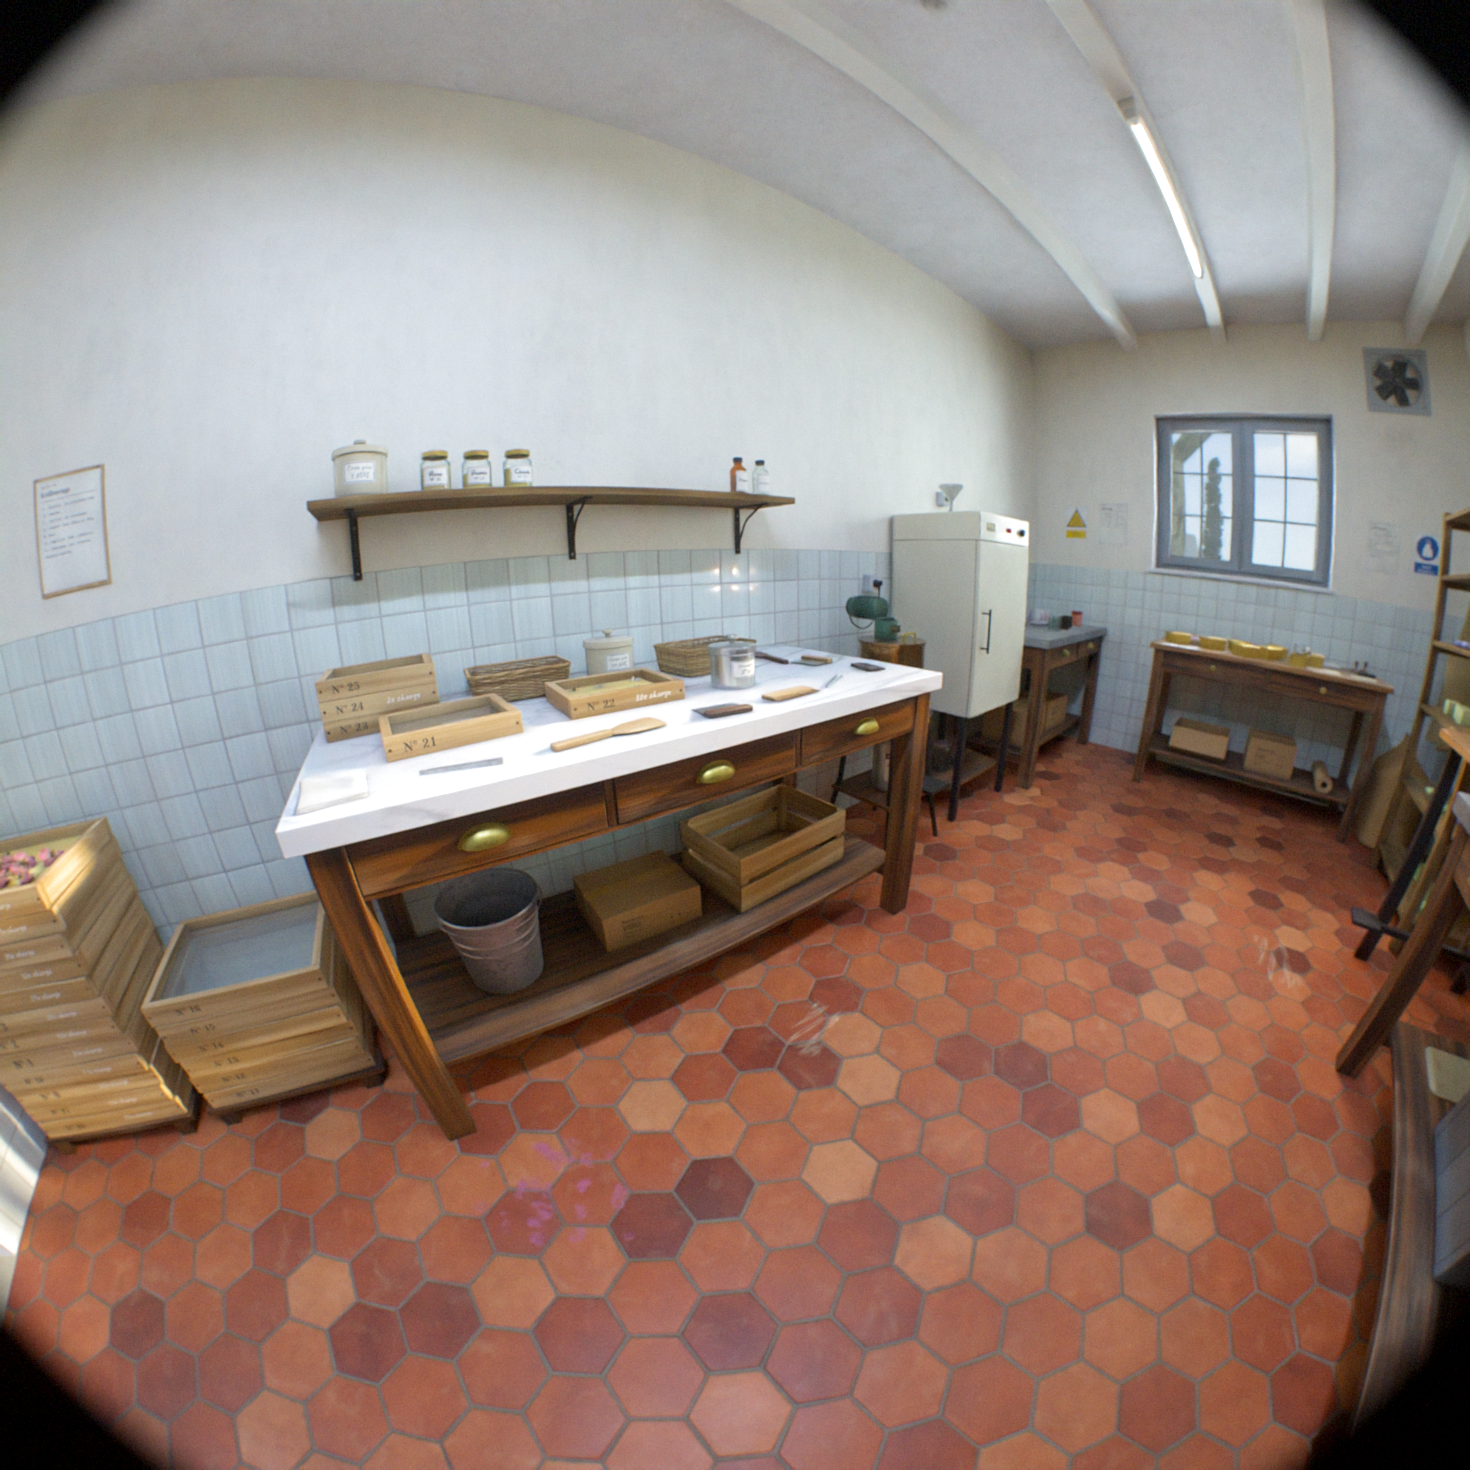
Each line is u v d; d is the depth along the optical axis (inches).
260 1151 28.39
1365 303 42.41
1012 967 57.05
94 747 31.37
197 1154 25.08
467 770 34.54
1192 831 81.26
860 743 56.43
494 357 49.46
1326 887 55.17
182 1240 16.74
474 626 56.35
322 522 43.51
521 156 41.74
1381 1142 17.62
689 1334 21.37
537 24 26.06
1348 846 63.45
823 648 90.80
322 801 28.15
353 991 43.20
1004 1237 26.04
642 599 68.60
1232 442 86.75
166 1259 14.39
